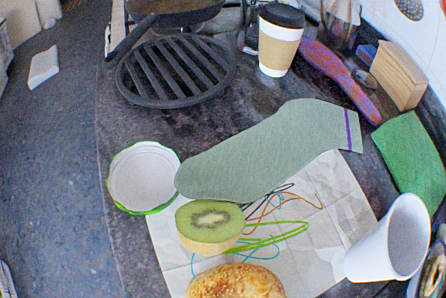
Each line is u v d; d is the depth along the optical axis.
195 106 0.310
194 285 0.166
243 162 0.260
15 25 2.141
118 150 0.269
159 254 0.203
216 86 0.306
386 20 0.358
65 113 1.519
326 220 0.222
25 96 1.674
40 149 1.328
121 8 0.650
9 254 0.828
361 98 0.325
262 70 0.350
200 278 0.168
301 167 0.257
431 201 0.212
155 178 0.250
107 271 0.936
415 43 0.296
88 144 1.363
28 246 0.917
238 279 0.161
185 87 0.331
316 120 0.298
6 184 1.133
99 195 1.173
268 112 0.307
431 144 0.277
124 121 0.295
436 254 0.138
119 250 0.202
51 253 0.933
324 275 0.187
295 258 0.201
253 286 0.157
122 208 0.220
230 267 0.171
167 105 0.287
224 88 0.331
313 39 0.435
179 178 0.234
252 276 0.162
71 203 1.129
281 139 0.279
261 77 0.347
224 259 0.203
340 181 0.249
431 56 0.256
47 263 0.890
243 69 0.357
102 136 0.280
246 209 0.232
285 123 0.294
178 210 0.195
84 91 1.651
